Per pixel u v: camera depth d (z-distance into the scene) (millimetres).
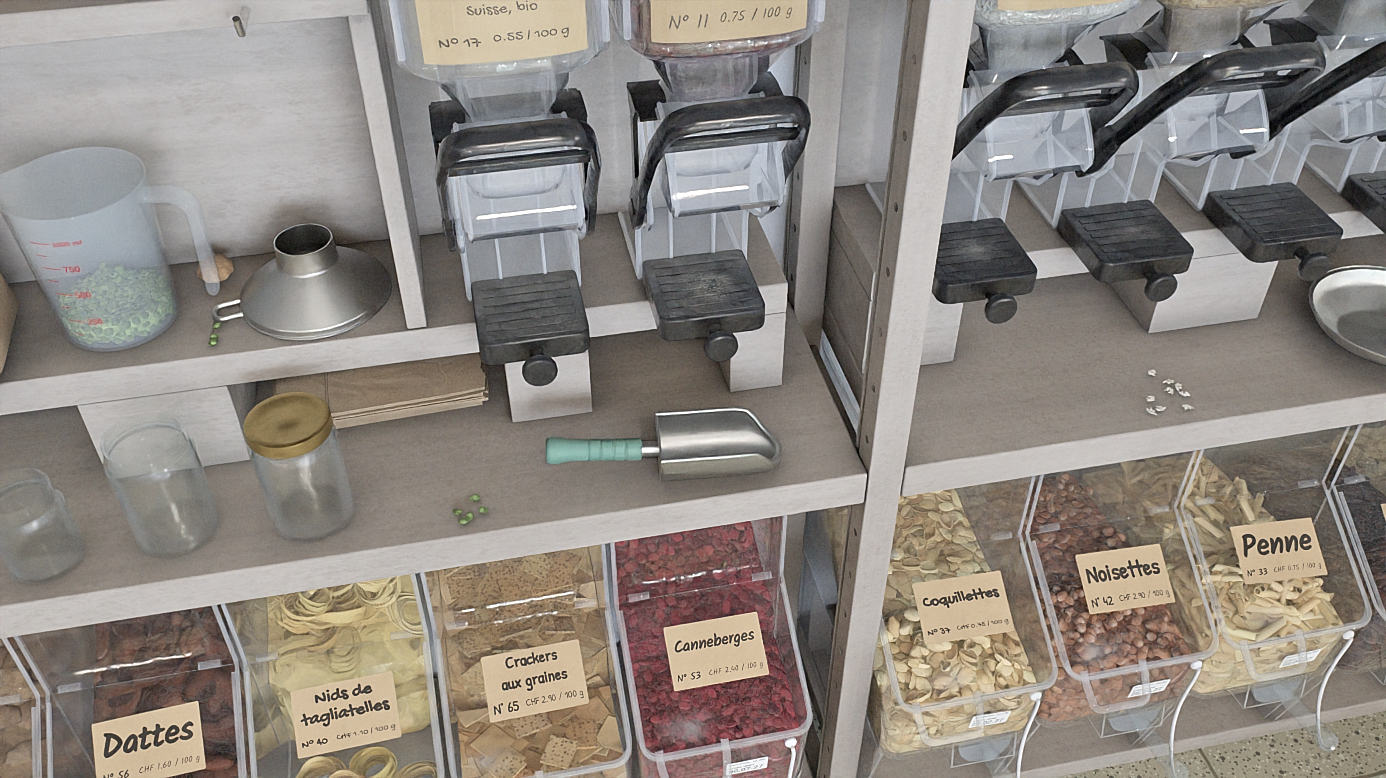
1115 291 1390
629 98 1009
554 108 985
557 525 1130
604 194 1259
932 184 971
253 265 1207
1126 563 1420
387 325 1136
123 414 1123
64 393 1094
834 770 1507
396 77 1132
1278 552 1445
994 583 1395
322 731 1269
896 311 1049
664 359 1303
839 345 1344
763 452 1193
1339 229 1208
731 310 1110
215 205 1176
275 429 1051
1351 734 1768
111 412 1119
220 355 1104
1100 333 1336
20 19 859
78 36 875
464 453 1196
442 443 1206
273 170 1166
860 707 1429
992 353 1310
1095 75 929
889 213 1016
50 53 1053
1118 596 1406
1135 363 1298
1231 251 1280
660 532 1165
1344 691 1704
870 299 1221
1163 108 1009
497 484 1164
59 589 1068
